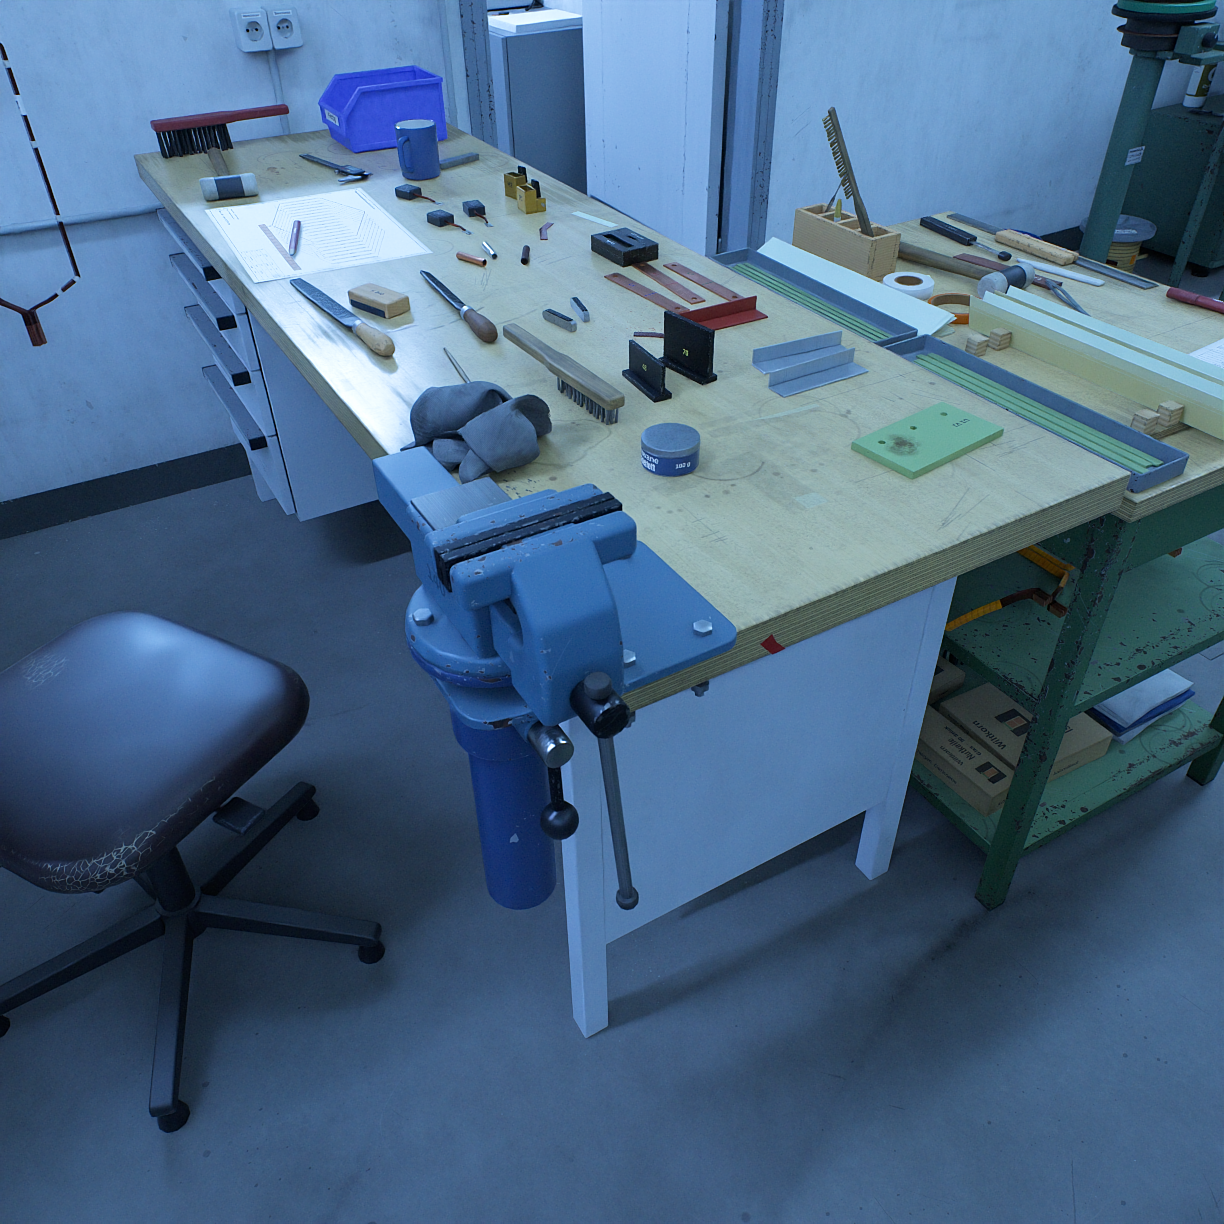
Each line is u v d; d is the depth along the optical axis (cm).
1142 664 151.3
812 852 179.9
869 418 125.7
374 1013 157.2
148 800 125.7
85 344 246.8
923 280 169.4
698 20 308.8
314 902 173.3
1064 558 133.1
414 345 144.8
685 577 100.5
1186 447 128.8
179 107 231.2
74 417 254.2
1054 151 377.9
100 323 246.0
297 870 178.5
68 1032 156.0
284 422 214.9
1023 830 158.4
